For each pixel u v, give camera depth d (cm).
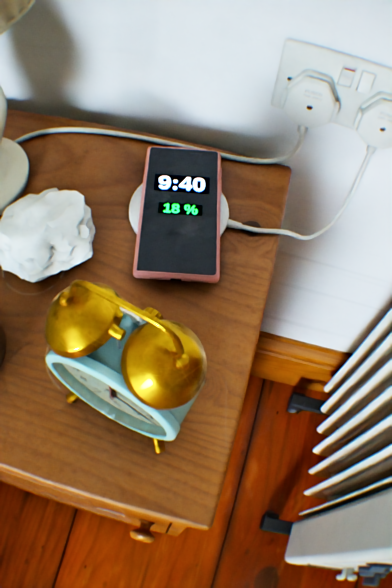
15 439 40.6
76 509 95.1
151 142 55.8
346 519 59.7
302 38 44.3
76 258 45.1
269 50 46.6
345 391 85.0
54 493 69.3
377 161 54.9
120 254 49.2
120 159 54.7
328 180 59.8
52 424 41.5
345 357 95.9
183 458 40.8
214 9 44.0
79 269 48.3
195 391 31.6
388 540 44.9
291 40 44.3
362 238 66.9
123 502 38.9
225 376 44.3
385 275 72.3
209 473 40.4
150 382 30.0
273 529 87.7
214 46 47.9
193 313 46.8
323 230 56.4
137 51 50.5
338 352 95.2
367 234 65.9
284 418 105.8
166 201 50.0
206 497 39.4
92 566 89.7
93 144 55.6
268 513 91.3
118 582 88.5
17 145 53.7
